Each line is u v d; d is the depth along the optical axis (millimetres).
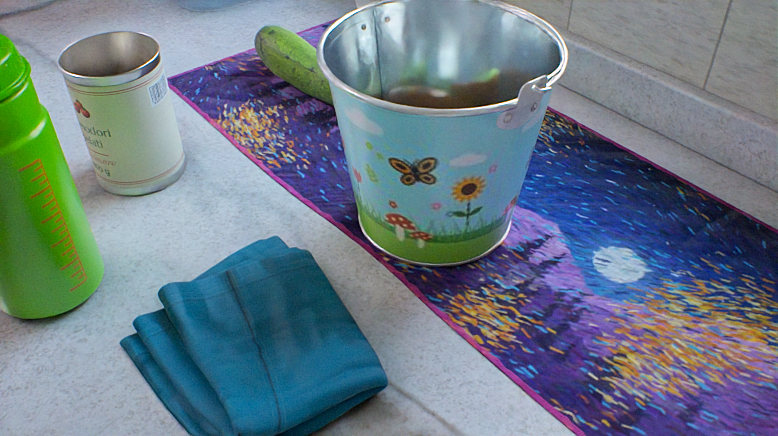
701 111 612
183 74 745
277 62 702
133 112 548
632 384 447
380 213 506
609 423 426
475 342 473
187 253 541
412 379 452
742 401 437
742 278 516
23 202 431
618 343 471
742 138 593
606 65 668
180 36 813
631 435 419
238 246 547
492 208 496
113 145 561
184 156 630
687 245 542
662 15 624
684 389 444
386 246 530
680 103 624
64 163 457
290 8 866
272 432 403
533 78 519
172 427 427
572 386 446
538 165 620
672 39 627
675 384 446
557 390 444
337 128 666
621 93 669
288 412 409
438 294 506
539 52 508
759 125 578
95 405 439
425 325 486
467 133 432
